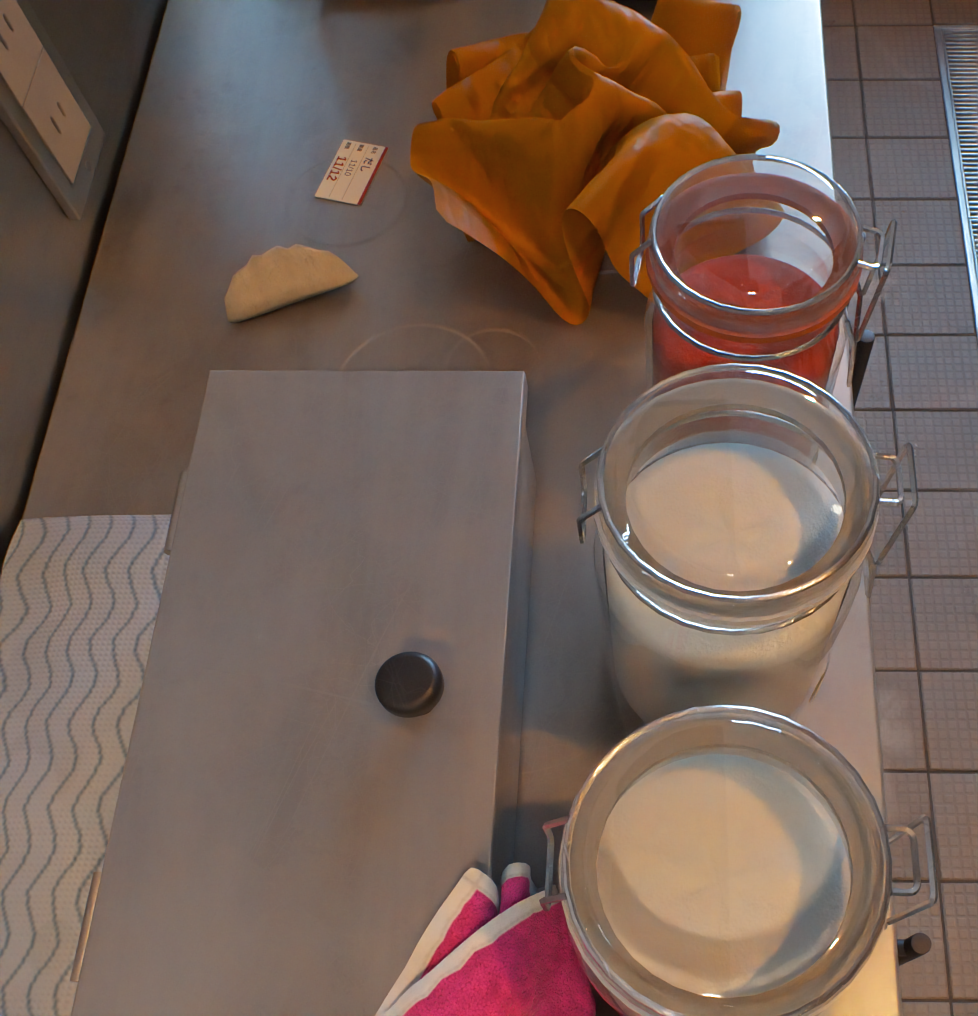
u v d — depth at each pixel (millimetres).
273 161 592
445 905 342
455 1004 323
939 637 1354
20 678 463
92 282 559
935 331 1548
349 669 384
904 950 533
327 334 543
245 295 536
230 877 355
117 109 594
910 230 1626
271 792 366
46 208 526
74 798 438
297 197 581
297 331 544
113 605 473
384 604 394
